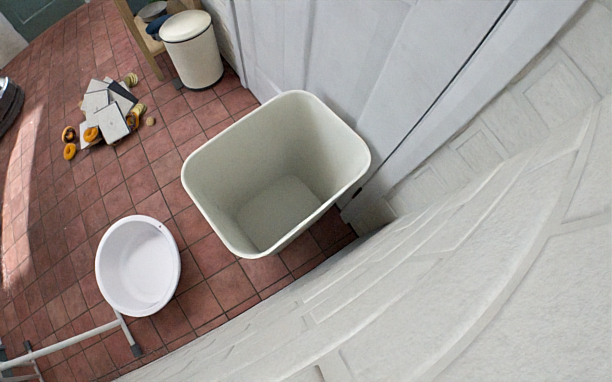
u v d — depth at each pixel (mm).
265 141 703
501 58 181
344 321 165
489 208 164
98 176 1041
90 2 1626
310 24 474
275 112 616
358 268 342
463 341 66
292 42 575
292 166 959
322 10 409
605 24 68
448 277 116
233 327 565
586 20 82
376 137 519
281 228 963
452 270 120
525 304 52
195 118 1132
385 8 293
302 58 586
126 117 1063
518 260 78
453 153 346
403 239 310
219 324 873
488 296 75
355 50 411
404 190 529
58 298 860
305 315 271
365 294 196
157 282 906
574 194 72
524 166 177
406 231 348
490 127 257
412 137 400
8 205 986
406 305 123
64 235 953
